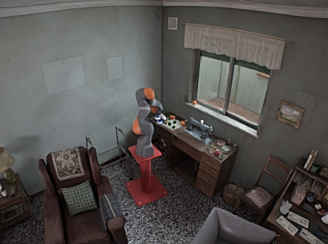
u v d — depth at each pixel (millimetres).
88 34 2306
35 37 1884
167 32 2975
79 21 2155
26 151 2293
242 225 1587
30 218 2241
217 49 2324
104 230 1815
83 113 2706
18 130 2130
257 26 1873
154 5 2736
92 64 2516
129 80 3019
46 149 2496
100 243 1754
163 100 3616
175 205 2629
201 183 2703
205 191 2687
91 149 2134
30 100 2122
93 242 1720
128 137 3465
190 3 2416
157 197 2744
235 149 2500
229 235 1607
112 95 2921
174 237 2180
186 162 3216
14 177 2094
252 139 2403
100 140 3084
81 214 1980
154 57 3161
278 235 1879
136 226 2320
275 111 2039
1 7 1486
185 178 3006
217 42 2285
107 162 3341
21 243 1919
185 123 3124
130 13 2560
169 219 2423
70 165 2020
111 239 1833
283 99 1918
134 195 2769
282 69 1823
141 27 2773
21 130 2159
